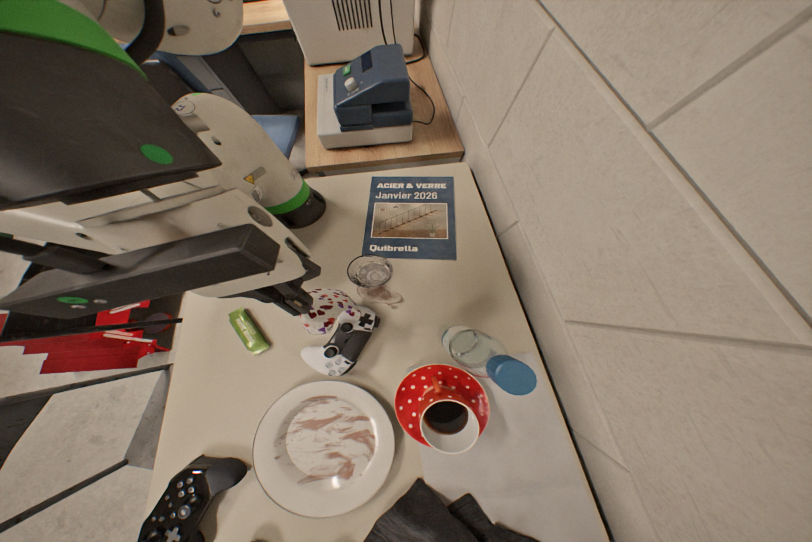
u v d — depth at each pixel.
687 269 0.166
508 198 0.393
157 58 0.486
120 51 0.084
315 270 0.187
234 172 0.254
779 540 0.144
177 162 0.095
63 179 0.075
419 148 0.548
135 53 0.118
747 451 0.152
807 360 0.122
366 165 0.559
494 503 0.285
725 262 0.146
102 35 0.079
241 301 0.404
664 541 0.220
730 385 0.154
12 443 0.417
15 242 0.077
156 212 0.107
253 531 0.288
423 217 0.447
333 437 0.317
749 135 0.128
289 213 0.403
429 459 0.306
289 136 0.961
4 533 0.851
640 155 0.183
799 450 0.130
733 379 0.152
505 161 0.380
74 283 0.091
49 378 1.054
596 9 0.197
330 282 0.410
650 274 0.191
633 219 0.197
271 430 0.314
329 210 0.469
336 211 0.468
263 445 0.307
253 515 0.294
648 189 0.182
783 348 0.131
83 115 0.072
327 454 0.310
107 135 0.077
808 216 0.115
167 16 0.116
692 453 0.184
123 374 0.541
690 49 0.145
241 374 0.359
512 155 0.357
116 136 0.079
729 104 0.133
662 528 0.220
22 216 0.172
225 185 0.249
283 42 1.264
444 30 0.541
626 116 0.190
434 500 0.279
